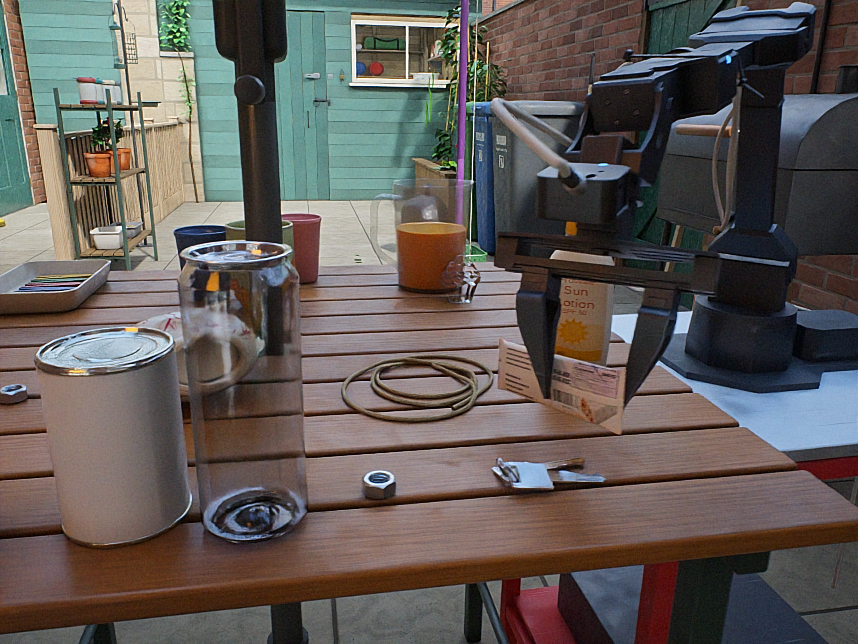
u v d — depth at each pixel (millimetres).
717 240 874
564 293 646
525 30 5618
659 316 437
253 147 664
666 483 479
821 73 2449
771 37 623
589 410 470
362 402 604
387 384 644
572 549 407
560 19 4860
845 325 906
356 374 660
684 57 496
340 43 7131
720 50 507
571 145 477
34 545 401
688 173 1980
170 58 6839
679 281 441
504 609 1231
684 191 2004
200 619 1363
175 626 1344
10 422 556
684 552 421
